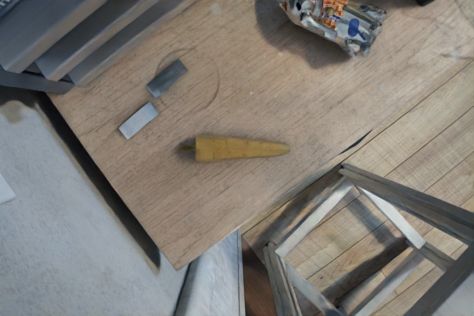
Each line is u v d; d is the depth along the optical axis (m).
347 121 0.541
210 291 0.635
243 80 0.538
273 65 0.536
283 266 1.223
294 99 0.539
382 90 0.537
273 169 0.547
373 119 0.540
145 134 0.545
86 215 0.502
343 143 0.543
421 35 0.530
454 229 0.625
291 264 1.459
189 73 0.537
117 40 0.424
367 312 1.330
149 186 0.550
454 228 0.626
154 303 0.512
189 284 0.630
